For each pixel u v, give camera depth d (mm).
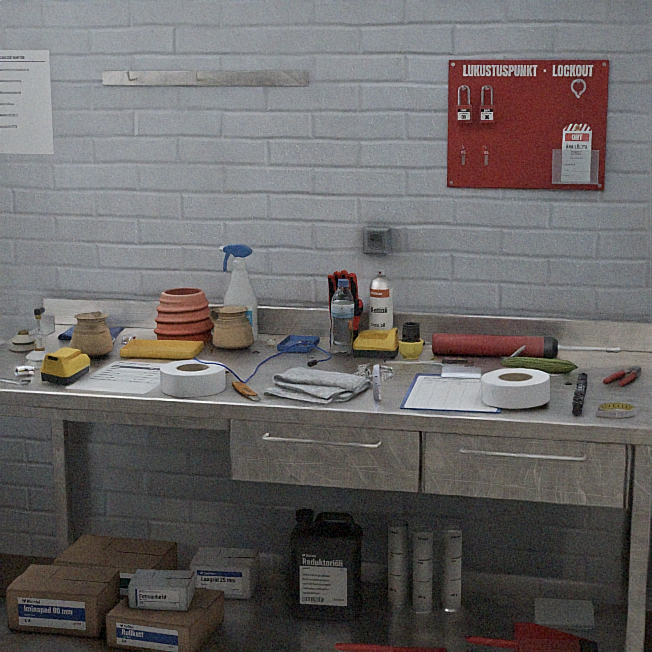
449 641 3516
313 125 3713
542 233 3626
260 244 3818
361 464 3097
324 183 3739
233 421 3150
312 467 3127
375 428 3073
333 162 3721
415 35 3598
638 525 2979
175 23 3745
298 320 3808
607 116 3525
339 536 3600
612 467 2962
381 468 3088
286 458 3138
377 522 3906
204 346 3691
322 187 3742
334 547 3598
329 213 3753
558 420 2960
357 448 3092
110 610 3627
